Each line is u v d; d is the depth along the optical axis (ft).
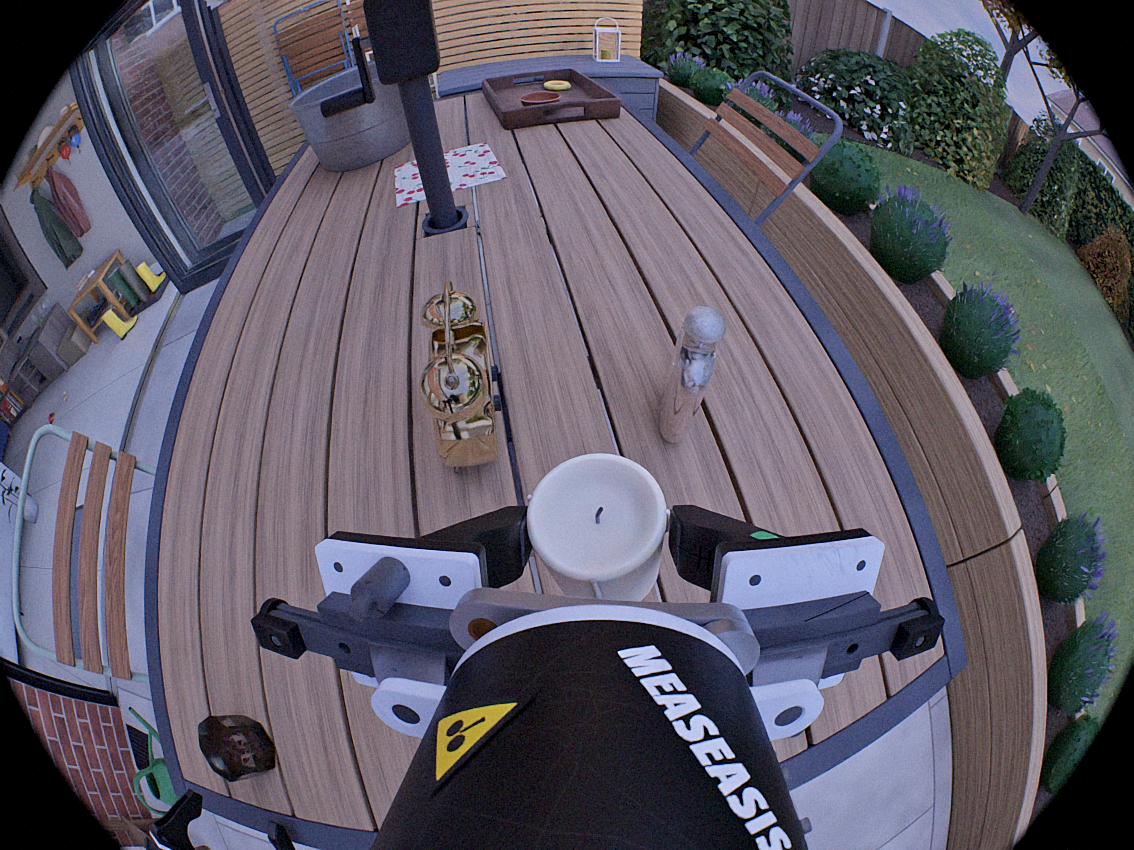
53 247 3.015
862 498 1.095
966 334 2.548
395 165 2.191
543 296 1.507
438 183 1.565
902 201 2.930
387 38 0.900
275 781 0.678
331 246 1.772
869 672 0.830
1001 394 2.710
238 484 1.158
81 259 4.263
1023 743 0.971
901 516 1.053
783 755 0.751
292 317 1.533
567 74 2.888
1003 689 1.570
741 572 0.266
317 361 1.400
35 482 3.535
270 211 2.101
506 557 0.449
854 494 1.103
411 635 0.265
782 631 0.243
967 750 1.716
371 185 2.074
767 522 1.080
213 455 1.214
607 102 2.315
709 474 1.158
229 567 1.013
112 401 4.481
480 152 2.178
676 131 6.275
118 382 4.700
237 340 1.505
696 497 1.126
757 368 1.335
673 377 1.012
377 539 0.309
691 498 1.125
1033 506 2.127
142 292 5.471
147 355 4.941
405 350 1.406
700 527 0.424
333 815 0.653
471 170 2.051
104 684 2.099
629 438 1.219
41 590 2.385
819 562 0.260
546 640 0.172
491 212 1.809
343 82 2.298
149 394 4.471
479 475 1.174
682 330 1.015
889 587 0.948
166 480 1.161
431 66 1.061
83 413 4.412
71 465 1.084
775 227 4.655
